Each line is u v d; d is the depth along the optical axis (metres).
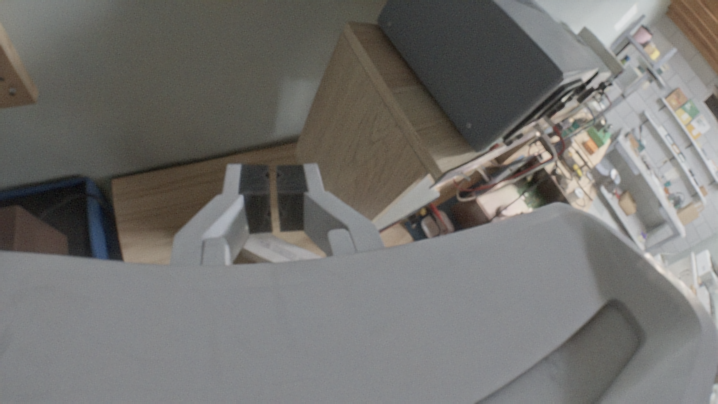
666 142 2.931
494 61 0.298
